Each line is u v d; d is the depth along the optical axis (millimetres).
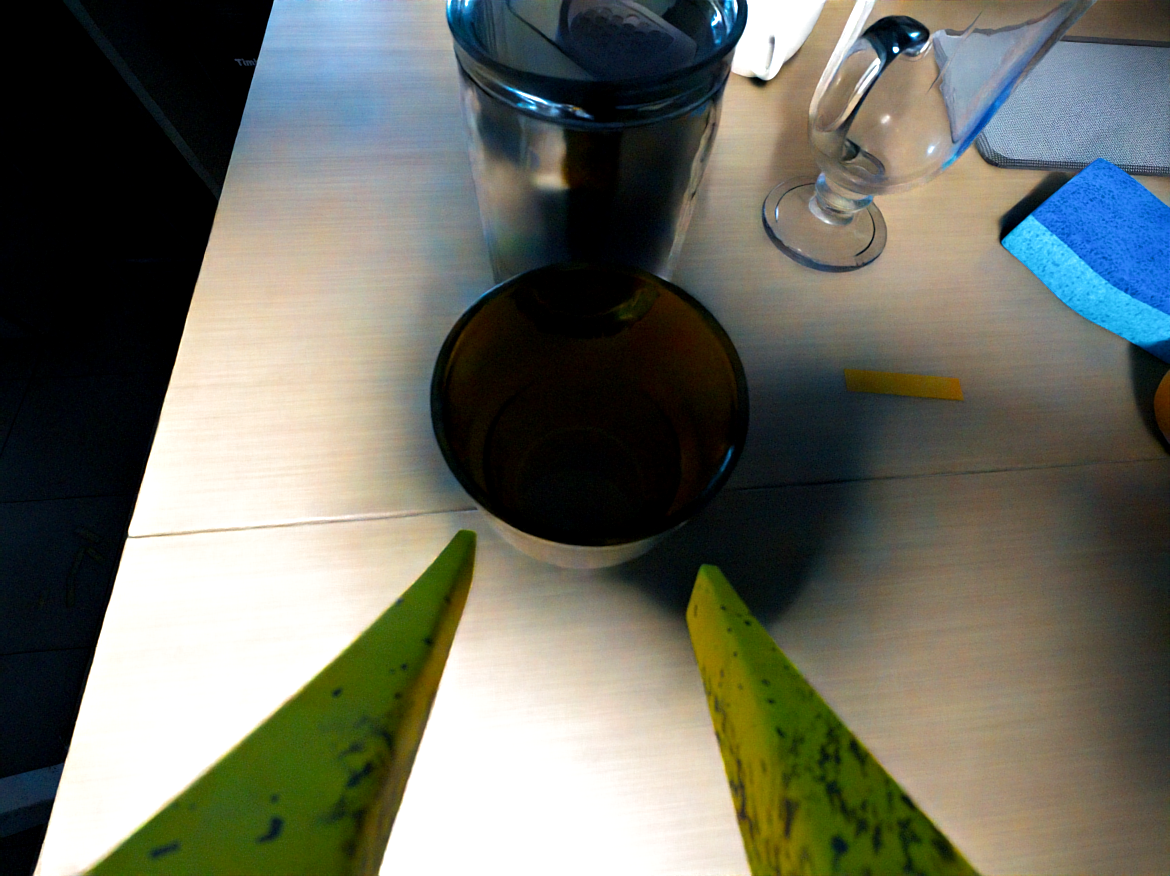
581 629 188
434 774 167
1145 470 225
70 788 162
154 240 1321
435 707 175
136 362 1175
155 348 1192
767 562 201
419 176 278
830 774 60
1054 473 222
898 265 267
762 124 309
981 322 254
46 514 1026
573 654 184
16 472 1058
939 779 173
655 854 162
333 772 51
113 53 613
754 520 208
